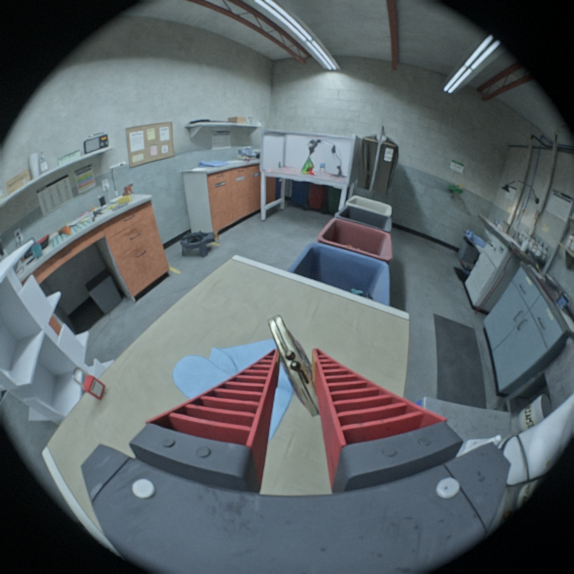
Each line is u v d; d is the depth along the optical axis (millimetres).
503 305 1200
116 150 1190
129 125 1158
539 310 682
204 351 379
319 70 2148
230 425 56
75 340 674
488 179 1955
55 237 825
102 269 1546
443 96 1556
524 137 1003
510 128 1119
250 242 2546
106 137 940
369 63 1738
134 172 1516
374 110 2315
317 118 2807
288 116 2967
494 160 1693
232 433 55
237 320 451
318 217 3401
